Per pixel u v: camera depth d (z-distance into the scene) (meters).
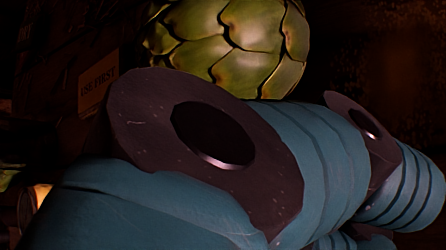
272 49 0.195
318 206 0.061
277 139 0.057
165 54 0.193
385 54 0.217
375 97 0.220
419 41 0.204
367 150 0.080
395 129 0.209
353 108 0.096
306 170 0.058
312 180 0.059
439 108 0.193
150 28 0.197
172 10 0.190
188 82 0.056
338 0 0.242
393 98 0.212
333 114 0.082
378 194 0.090
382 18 0.220
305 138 0.063
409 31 0.208
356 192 0.074
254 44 0.188
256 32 0.187
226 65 0.187
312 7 0.255
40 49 0.573
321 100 0.089
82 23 0.476
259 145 0.053
